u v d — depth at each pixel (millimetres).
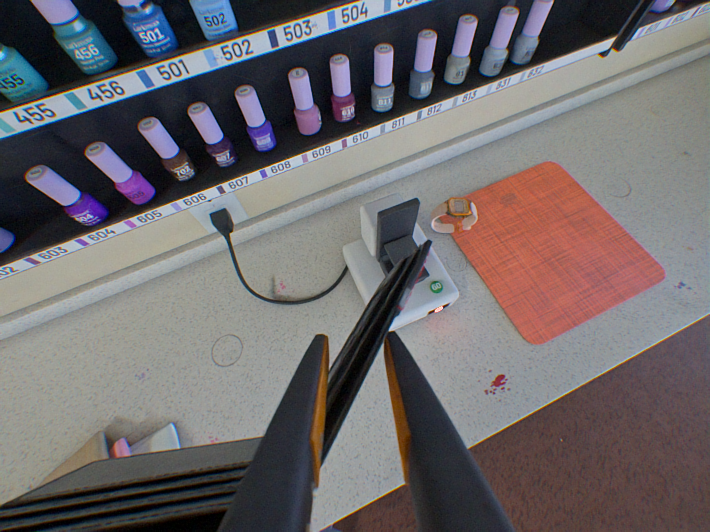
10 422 443
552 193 558
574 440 1160
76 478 137
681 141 598
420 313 435
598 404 1206
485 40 425
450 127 555
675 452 1127
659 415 1180
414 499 72
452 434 75
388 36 363
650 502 1070
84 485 126
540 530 1054
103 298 517
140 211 338
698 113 626
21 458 422
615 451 1138
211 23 237
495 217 543
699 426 1157
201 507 99
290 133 395
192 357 469
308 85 337
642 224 525
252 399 439
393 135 511
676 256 498
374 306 135
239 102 324
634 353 439
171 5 262
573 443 1156
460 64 389
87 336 492
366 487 388
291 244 545
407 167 573
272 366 457
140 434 427
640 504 1069
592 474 1112
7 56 212
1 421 444
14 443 431
